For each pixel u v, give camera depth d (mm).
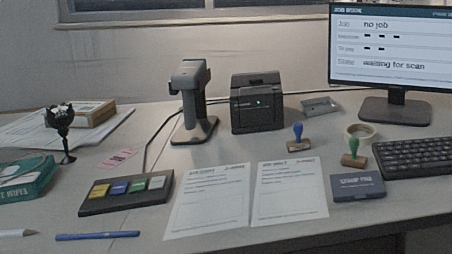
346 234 677
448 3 1530
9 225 680
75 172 840
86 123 1017
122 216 704
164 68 2399
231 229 672
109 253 619
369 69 1131
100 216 704
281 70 2570
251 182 806
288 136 1001
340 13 1131
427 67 1094
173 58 2398
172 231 665
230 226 677
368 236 688
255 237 654
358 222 690
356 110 1161
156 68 2388
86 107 1051
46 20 2198
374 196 751
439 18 1071
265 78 1089
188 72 949
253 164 872
